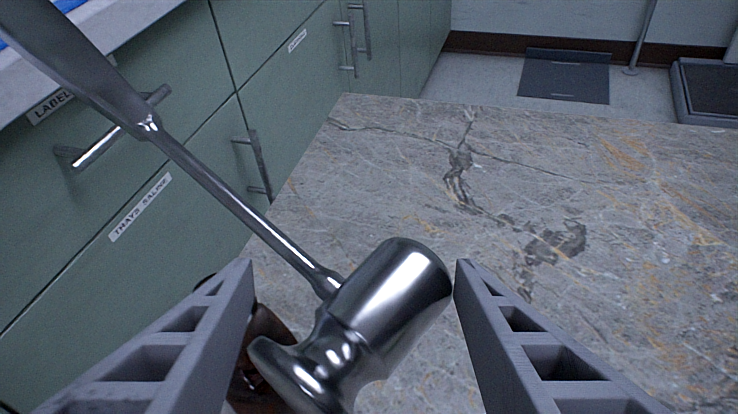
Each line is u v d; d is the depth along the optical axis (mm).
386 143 494
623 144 460
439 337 331
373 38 1191
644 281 349
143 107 140
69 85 145
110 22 434
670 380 296
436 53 1944
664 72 1937
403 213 420
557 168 444
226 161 688
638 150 452
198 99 606
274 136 807
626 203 405
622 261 363
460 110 525
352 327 106
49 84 390
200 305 93
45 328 455
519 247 382
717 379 294
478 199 424
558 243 381
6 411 454
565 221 397
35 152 415
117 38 445
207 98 623
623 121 486
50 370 469
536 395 68
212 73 623
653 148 452
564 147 465
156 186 562
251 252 403
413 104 541
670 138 460
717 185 411
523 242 385
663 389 293
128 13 451
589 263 365
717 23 1799
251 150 746
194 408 74
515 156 461
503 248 382
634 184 420
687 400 287
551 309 339
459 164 460
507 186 433
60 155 432
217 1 607
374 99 556
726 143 448
